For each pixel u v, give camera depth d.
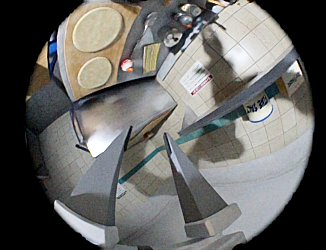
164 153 1.369
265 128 0.359
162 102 0.653
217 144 0.682
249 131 0.454
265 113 0.217
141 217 0.745
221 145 0.659
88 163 0.793
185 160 0.062
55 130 0.571
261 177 0.435
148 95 0.615
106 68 0.307
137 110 0.519
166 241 0.333
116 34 0.190
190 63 0.523
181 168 0.053
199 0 0.106
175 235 0.424
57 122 0.633
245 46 0.247
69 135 0.746
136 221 0.664
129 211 0.733
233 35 0.252
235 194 0.607
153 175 1.220
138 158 1.238
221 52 0.364
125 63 0.354
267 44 0.130
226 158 0.673
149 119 0.536
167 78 0.701
